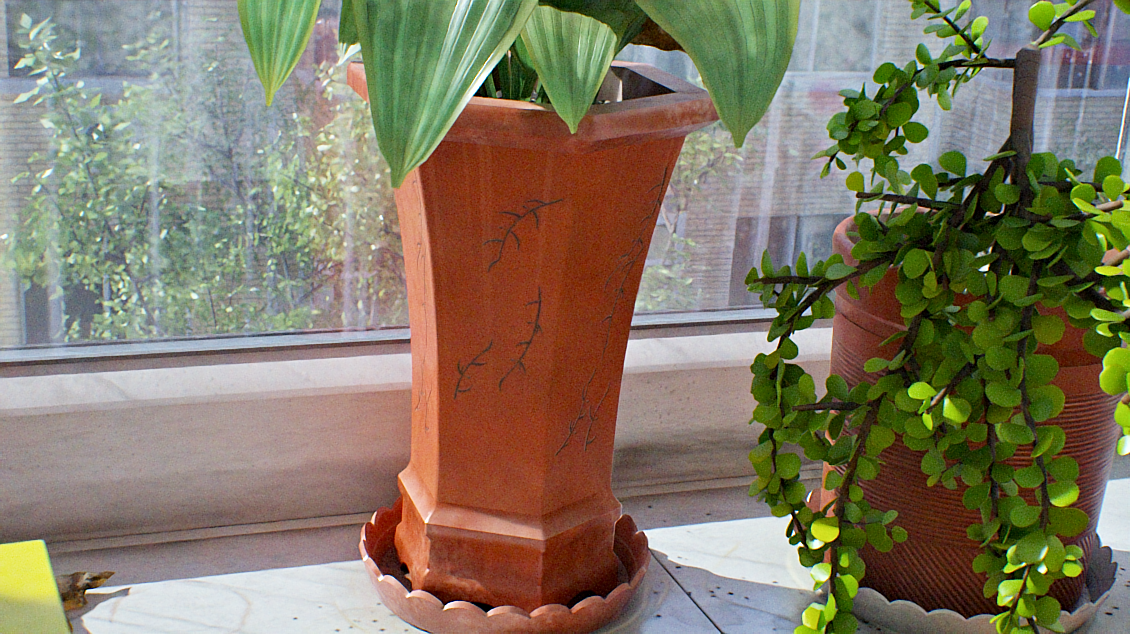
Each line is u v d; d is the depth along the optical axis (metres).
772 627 0.982
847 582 0.875
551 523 0.943
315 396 1.062
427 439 0.959
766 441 0.910
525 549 0.938
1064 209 0.776
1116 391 0.670
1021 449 0.935
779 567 1.061
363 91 0.897
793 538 0.904
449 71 0.715
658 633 0.966
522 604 0.947
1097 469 0.968
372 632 0.946
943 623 0.960
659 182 0.913
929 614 0.959
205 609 0.960
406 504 1.004
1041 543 0.714
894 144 0.893
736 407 1.181
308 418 1.065
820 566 0.881
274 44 0.813
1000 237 0.778
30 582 0.502
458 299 0.900
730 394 1.176
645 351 1.155
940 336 0.841
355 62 0.937
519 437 0.924
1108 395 0.946
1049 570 0.729
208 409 1.039
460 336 0.909
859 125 0.858
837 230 1.005
